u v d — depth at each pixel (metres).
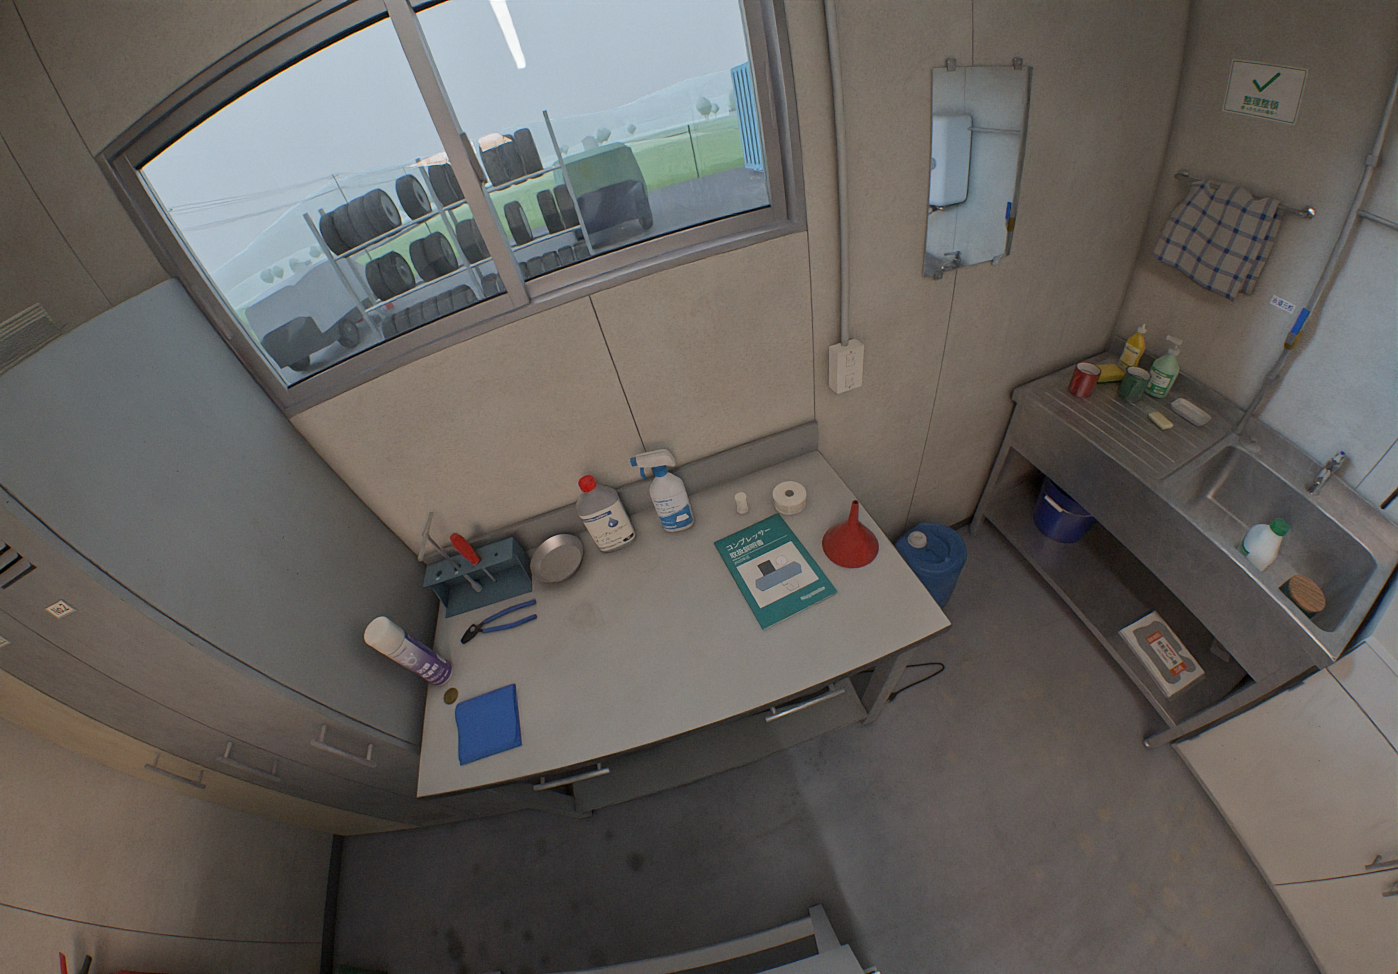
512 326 0.789
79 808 0.535
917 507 1.562
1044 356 1.211
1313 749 0.470
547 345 0.831
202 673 0.479
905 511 1.556
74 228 0.413
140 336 0.457
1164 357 0.988
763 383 1.019
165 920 0.581
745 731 1.263
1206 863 0.651
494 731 0.788
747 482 1.154
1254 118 0.536
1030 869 0.864
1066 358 1.248
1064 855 0.853
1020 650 1.337
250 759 0.698
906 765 1.195
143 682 0.463
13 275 0.392
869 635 0.776
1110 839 0.828
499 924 1.060
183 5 0.312
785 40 0.577
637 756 1.274
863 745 1.279
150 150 0.416
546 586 1.050
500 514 1.078
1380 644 0.349
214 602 0.495
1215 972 0.443
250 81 0.425
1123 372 1.118
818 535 0.976
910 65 0.624
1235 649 0.654
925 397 1.188
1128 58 0.629
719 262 0.807
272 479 0.685
